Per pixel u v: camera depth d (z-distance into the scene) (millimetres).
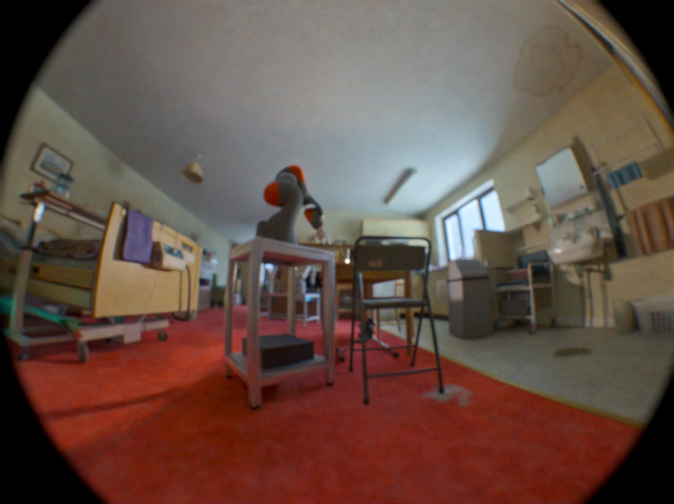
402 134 2257
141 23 717
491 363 1038
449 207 3794
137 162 2278
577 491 146
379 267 1100
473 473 310
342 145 2488
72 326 589
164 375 784
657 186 656
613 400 331
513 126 1852
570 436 298
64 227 1335
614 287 1026
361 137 2340
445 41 1117
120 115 1430
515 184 2229
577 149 1330
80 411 306
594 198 1222
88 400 373
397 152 2602
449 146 2390
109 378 567
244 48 1171
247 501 253
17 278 418
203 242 5161
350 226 4527
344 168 3001
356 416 668
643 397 257
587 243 1098
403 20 1007
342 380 1038
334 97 1759
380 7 929
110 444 260
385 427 584
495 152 2369
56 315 644
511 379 770
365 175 3190
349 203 4225
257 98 1694
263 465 378
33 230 513
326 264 1128
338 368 1236
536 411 473
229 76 1398
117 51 822
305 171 3058
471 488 267
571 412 388
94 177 1706
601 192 1078
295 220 1168
